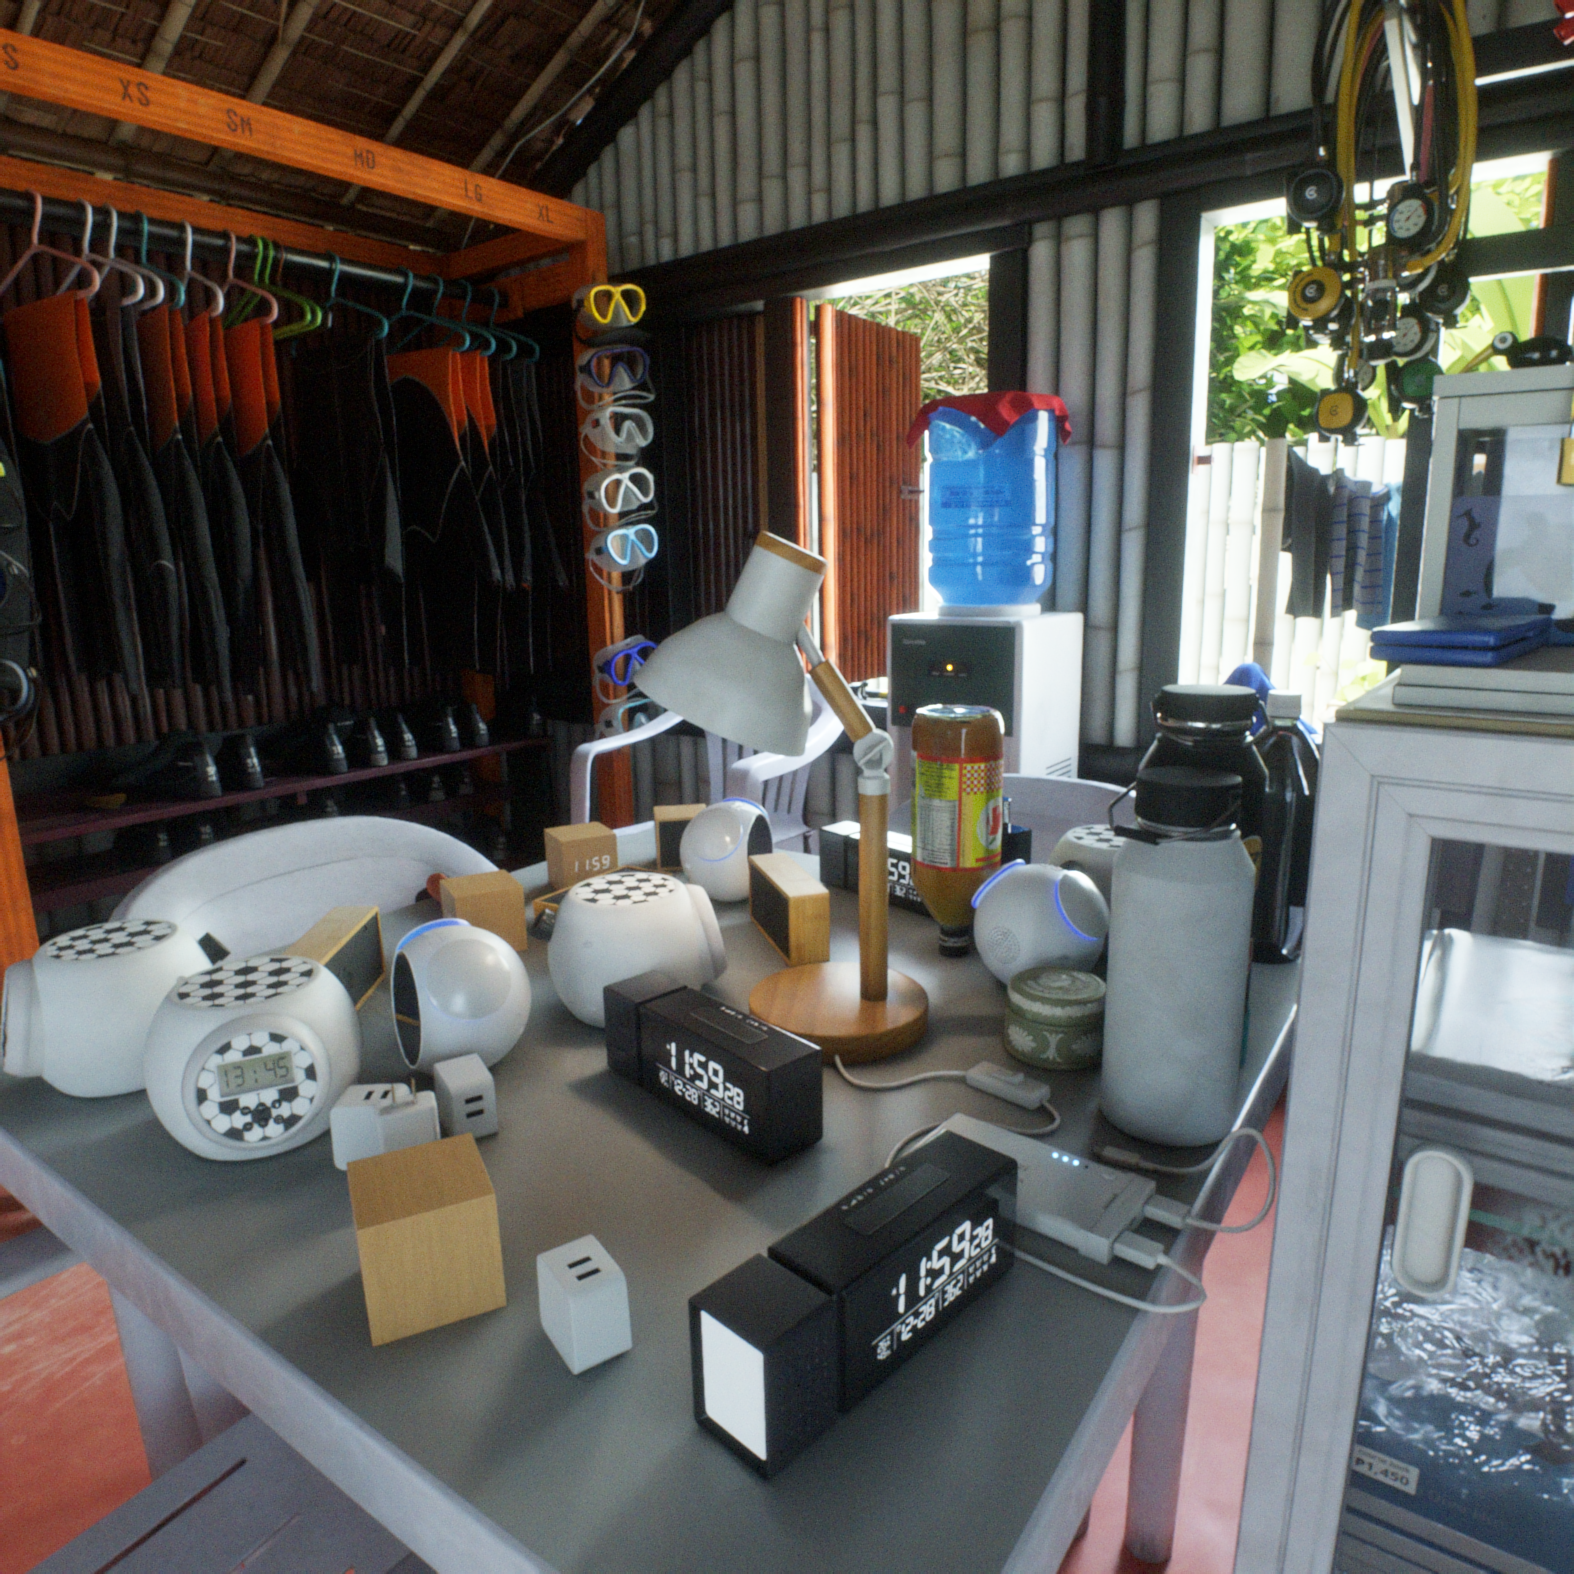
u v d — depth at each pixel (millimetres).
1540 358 572
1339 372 1635
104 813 2242
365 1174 552
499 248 2943
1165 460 2198
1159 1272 564
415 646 2926
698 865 1156
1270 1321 506
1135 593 2293
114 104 1819
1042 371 2329
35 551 2197
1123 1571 1123
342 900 1374
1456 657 441
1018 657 2050
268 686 2959
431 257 3066
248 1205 636
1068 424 2313
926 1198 522
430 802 3088
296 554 2322
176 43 2339
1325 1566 513
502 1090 776
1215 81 2029
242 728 2900
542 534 2895
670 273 2868
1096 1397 480
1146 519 2258
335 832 1390
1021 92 2253
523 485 2837
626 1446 458
